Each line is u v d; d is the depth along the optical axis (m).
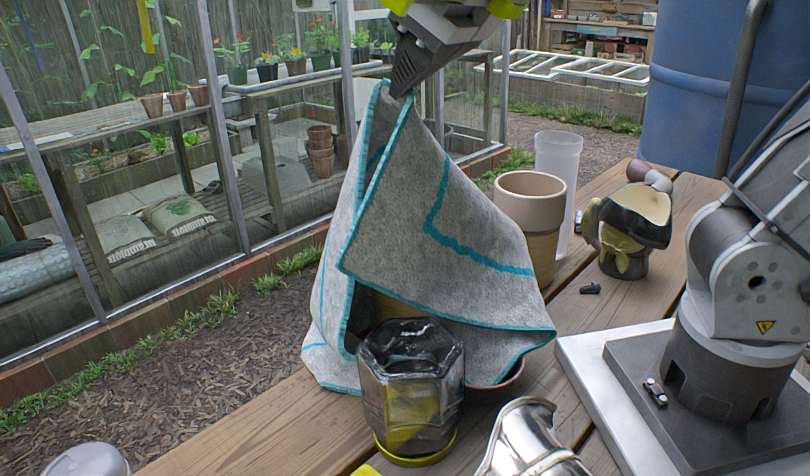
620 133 4.103
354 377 0.415
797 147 0.267
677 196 0.766
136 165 3.153
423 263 0.338
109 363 1.602
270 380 1.564
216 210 2.127
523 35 7.631
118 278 2.132
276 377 1.572
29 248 1.663
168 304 1.783
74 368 1.546
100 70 3.374
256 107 1.899
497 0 0.242
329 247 0.365
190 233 1.928
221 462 0.338
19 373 1.410
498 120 4.479
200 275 1.885
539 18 6.734
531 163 3.385
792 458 0.303
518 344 0.395
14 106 1.220
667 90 1.117
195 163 3.503
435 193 0.328
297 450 0.351
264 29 4.334
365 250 0.306
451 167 0.337
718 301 0.283
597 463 0.333
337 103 2.863
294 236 2.203
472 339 0.408
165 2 3.571
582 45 6.581
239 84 2.078
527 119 4.501
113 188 3.075
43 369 1.464
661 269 0.568
